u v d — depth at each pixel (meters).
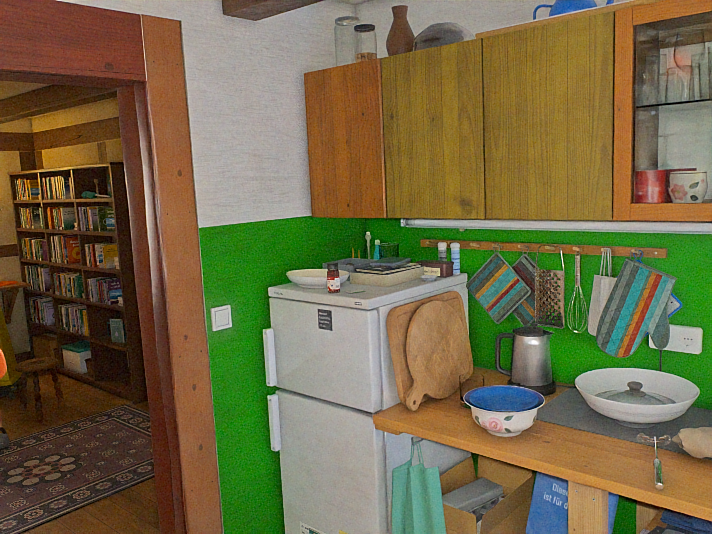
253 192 2.354
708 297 1.952
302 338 2.274
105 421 4.741
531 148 1.908
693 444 1.639
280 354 2.367
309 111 2.482
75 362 5.772
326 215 2.498
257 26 2.322
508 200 1.981
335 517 2.289
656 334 1.997
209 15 2.168
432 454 2.368
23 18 1.730
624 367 2.152
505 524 2.246
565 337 2.277
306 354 2.272
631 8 1.670
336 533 2.298
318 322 2.206
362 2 2.655
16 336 6.335
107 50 1.909
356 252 2.799
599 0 2.043
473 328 2.528
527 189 1.935
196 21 2.132
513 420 1.815
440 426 1.965
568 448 1.770
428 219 2.533
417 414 2.071
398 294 2.156
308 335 2.251
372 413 2.103
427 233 2.612
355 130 2.341
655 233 2.028
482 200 2.041
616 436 1.826
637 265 2.010
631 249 2.068
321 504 2.330
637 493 1.538
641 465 1.651
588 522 1.654
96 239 5.446
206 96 2.178
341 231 2.719
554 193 1.880
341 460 2.227
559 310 2.226
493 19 2.292
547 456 1.727
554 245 2.202
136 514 3.393
